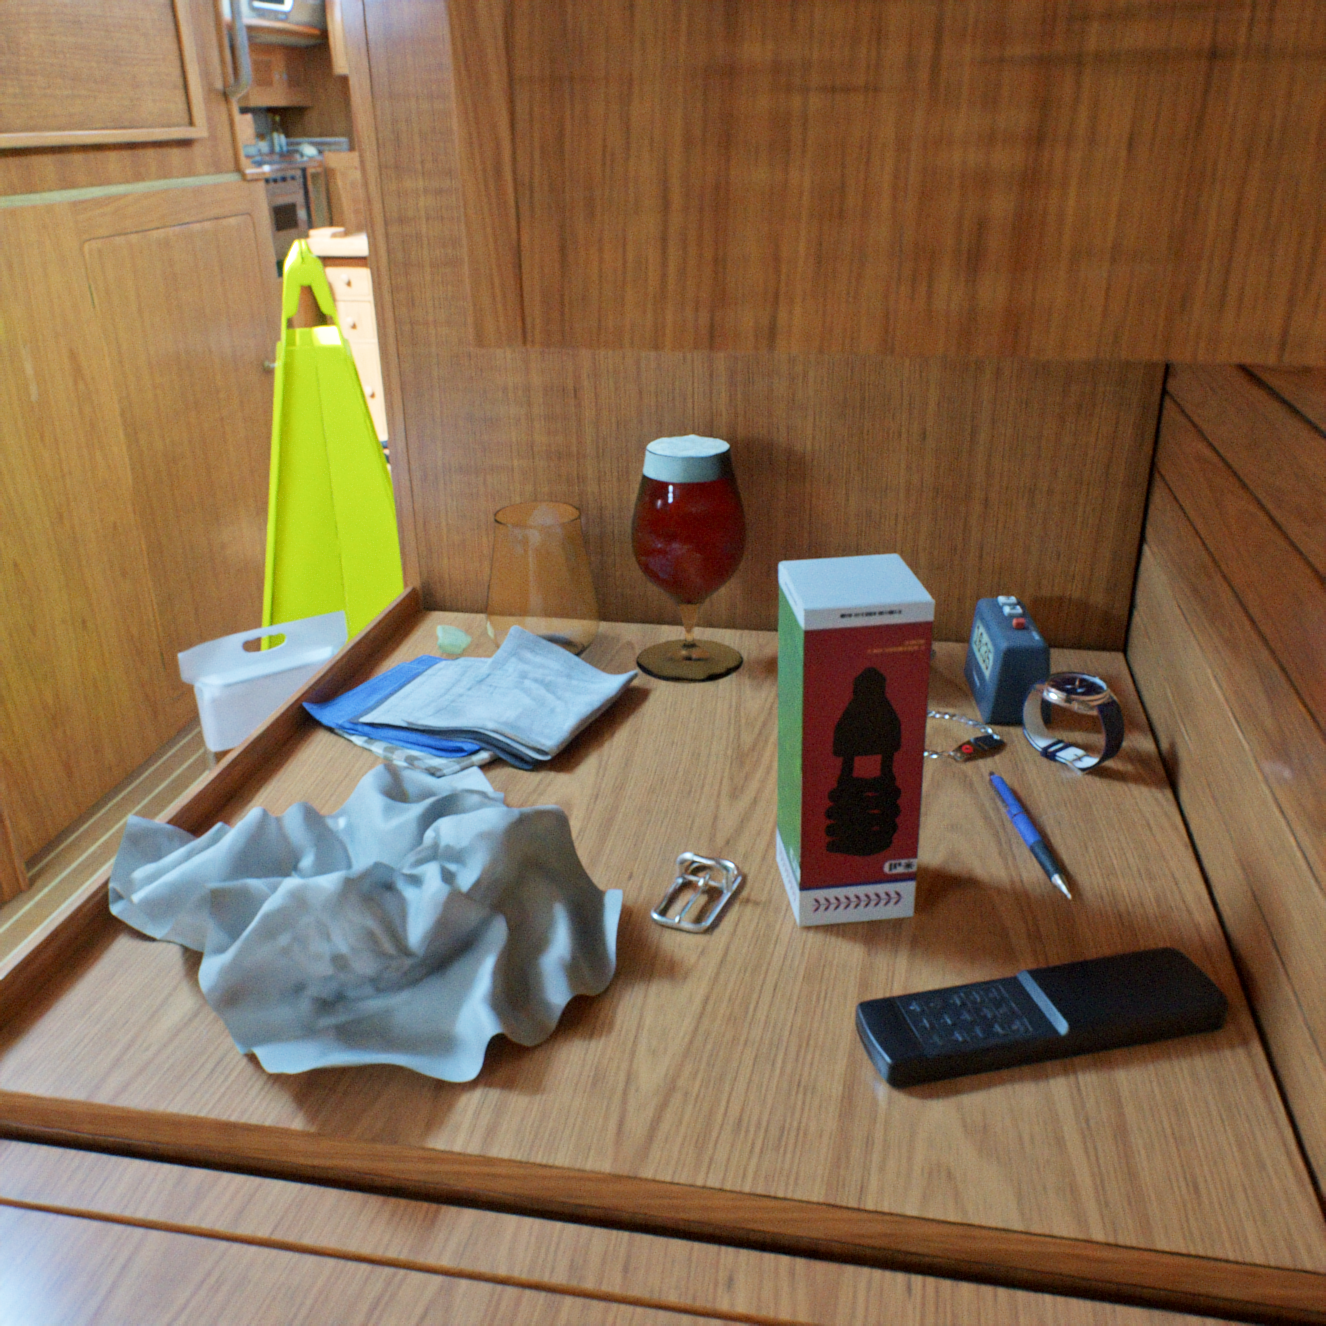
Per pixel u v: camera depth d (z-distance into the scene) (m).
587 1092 0.566
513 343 0.385
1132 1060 0.580
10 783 2.087
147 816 2.270
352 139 7.974
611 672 0.985
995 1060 0.570
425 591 1.109
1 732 2.057
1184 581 0.829
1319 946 0.536
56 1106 0.569
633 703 0.934
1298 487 0.605
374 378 4.566
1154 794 0.802
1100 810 0.785
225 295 2.641
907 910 0.680
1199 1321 0.479
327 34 7.667
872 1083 0.569
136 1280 0.501
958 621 1.028
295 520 2.214
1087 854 0.739
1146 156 0.332
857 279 0.358
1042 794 0.804
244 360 2.734
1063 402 0.942
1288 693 0.599
